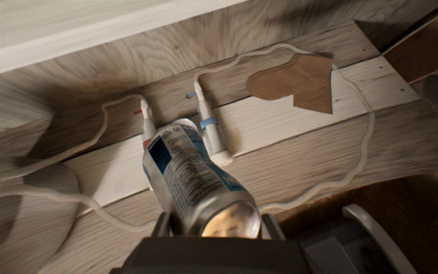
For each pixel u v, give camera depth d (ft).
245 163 1.942
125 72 2.004
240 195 0.692
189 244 0.514
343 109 2.081
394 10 2.599
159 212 1.839
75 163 2.027
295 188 1.853
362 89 2.146
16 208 1.352
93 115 2.191
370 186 4.158
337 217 3.798
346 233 3.402
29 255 1.506
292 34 2.364
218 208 0.653
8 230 1.321
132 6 0.501
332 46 2.342
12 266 1.424
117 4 0.505
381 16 2.635
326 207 4.054
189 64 2.239
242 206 0.699
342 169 1.893
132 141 2.069
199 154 0.812
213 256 0.485
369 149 1.944
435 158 1.918
